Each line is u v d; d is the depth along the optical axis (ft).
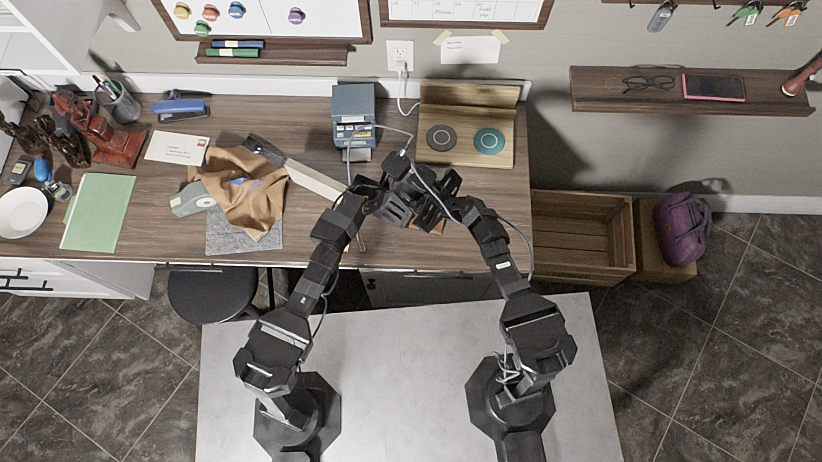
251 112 4.773
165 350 6.511
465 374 3.974
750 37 3.967
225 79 4.624
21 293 6.305
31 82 4.773
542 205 6.706
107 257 4.318
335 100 4.420
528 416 3.610
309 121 4.730
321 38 4.072
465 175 4.517
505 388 3.330
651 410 6.177
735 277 6.721
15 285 6.007
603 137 5.421
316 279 2.869
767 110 4.130
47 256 4.355
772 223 6.969
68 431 6.198
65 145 4.380
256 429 3.833
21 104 4.760
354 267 4.336
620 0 3.594
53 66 3.281
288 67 4.512
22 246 4.353
